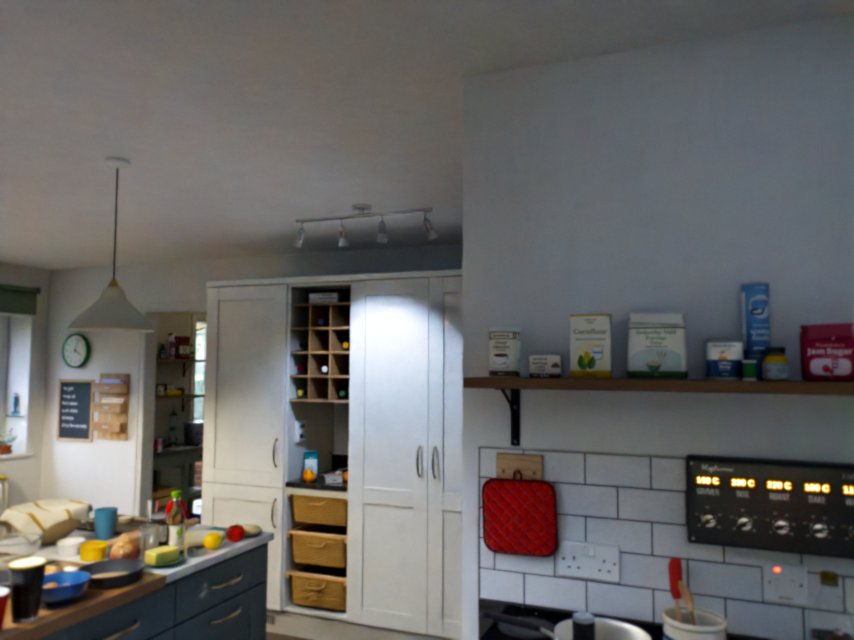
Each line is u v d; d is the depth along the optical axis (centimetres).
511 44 169.1
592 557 166.1
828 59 155.6
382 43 168.9
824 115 155.2
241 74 187.5
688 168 165.2
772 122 159.0
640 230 168.4
